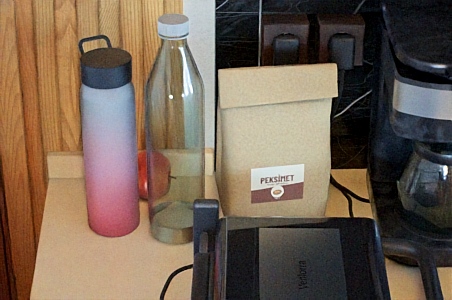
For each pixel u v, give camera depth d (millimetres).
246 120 1510
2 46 1578
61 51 1608
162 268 1488
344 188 1650
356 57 1583
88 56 1456
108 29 1595
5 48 1580
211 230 1433
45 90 1638
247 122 1510
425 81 1350
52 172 1685
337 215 1606
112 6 1577
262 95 1494
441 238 1477
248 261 1317
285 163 1536
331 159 1712
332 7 1587
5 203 1730
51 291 1439
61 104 1653
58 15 1580
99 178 1504
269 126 1517
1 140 1654
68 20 1584
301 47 1571
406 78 1358
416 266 1482
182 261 1503
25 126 1666
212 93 1655
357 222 1392
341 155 1710
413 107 1371
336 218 1402
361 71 1640
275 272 1296
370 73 1642
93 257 1509
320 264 1310
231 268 1305
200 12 1589
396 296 1434
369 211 1615
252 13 1586
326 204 1588
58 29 1591
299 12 1588
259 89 1492
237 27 1595
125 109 1461
